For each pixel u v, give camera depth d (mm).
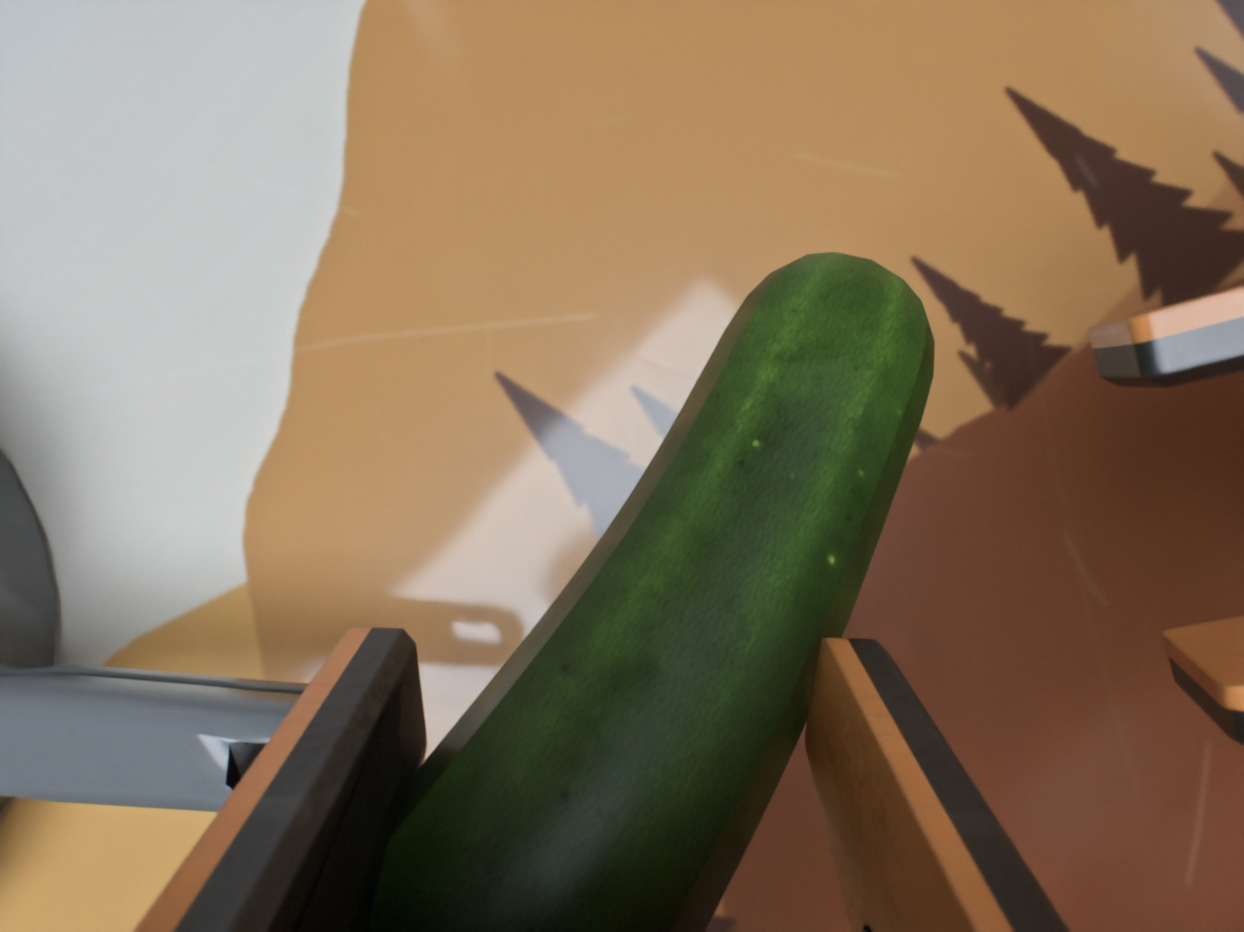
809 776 240
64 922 250
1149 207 239
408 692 95
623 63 248
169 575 251
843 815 88
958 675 238
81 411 254
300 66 253
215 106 254
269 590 250
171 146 255
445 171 250
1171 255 238
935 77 243
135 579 252
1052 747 237
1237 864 233
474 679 246
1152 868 234
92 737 163
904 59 244
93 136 256
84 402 254
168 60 256
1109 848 235
